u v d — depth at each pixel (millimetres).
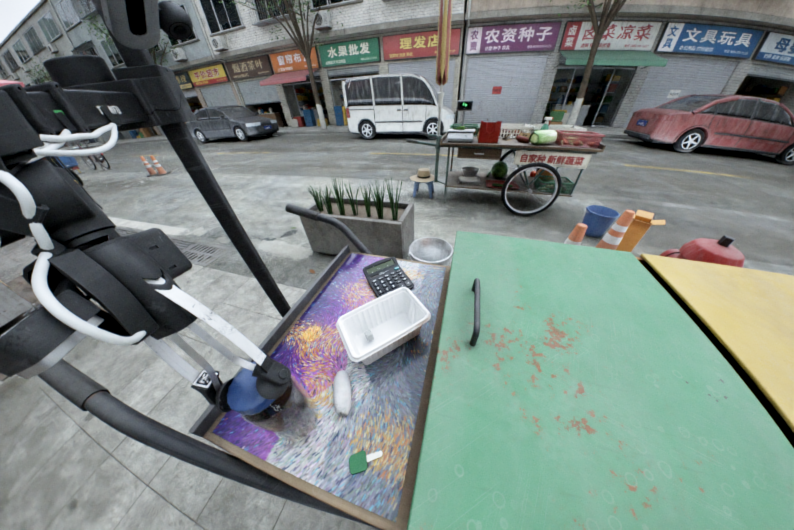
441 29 1646
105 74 312
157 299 173
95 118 242
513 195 2886
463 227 2208
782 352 282
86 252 144
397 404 378
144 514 651
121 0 218
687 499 180
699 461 200
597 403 253
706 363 281
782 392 240
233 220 544
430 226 2245
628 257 483
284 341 484
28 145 107
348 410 356
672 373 274
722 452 203
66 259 131
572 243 1349
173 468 759
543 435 231
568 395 262
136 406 931
